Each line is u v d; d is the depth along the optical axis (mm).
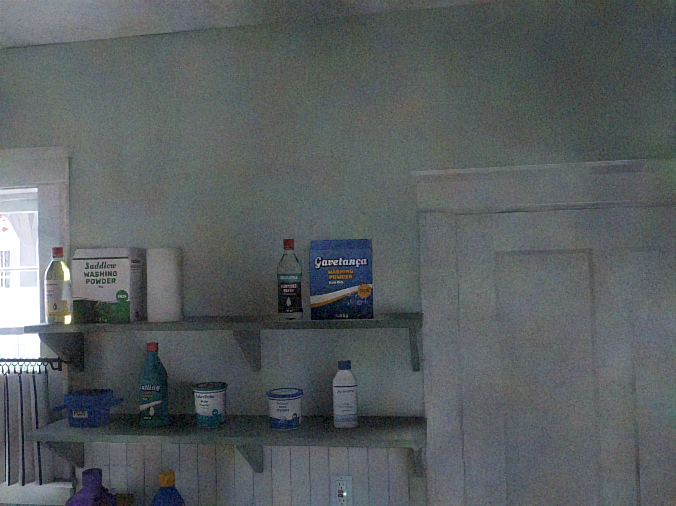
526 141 1913
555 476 1885
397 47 1985
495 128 1929
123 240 2121
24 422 2030
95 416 1916
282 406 1810
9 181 2175
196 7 1919
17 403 2066
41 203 2154
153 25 2047
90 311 1870
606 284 1867
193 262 2078
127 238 2119
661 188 1828
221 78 2078
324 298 1762
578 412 1878
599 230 1874
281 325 1744
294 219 2026
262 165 2048
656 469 1839
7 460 2019
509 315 1918
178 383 2077
